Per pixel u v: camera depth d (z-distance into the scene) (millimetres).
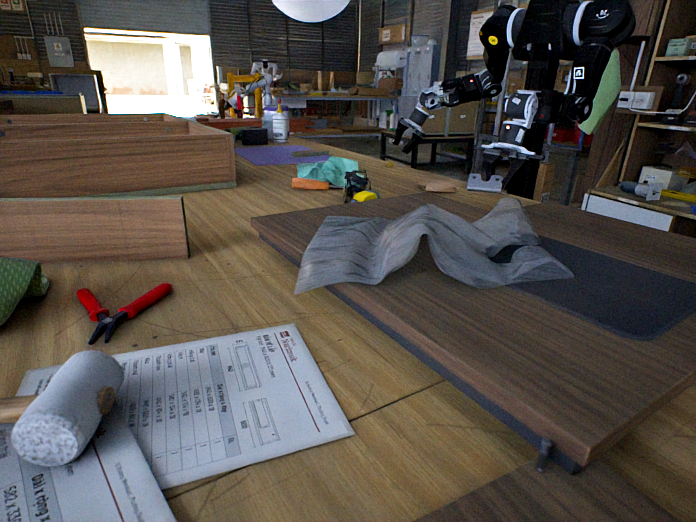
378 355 518
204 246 835
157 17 11215
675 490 354
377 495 343
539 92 1035
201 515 323
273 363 497
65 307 604
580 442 304
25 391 441
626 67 3049
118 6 10808
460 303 491
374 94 7040
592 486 313
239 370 483
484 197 1254
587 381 366
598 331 442
